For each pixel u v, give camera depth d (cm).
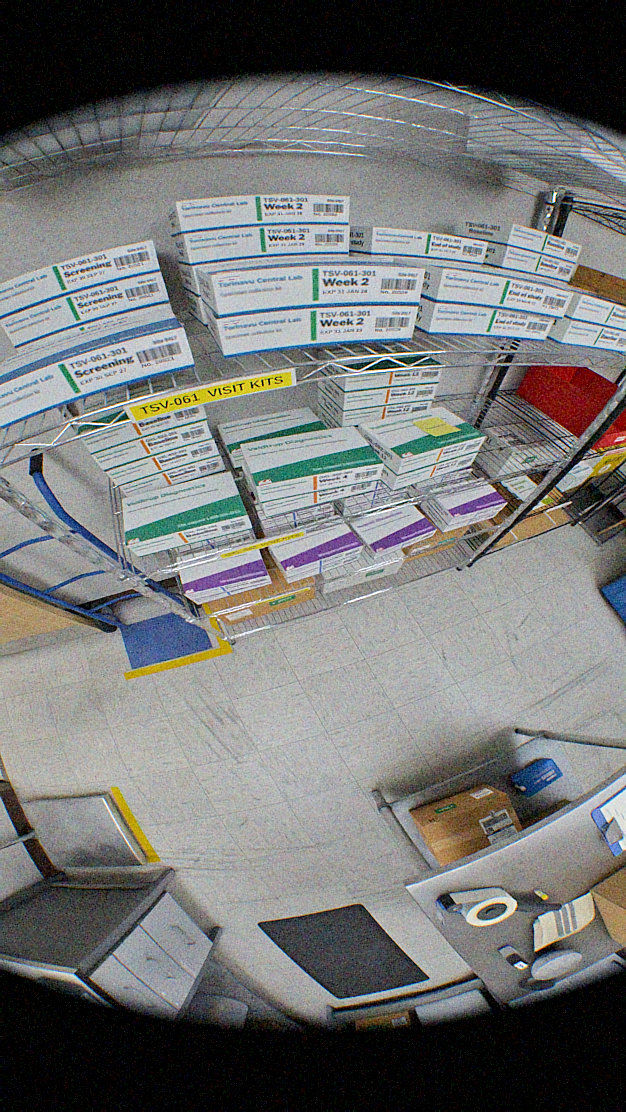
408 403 74.9
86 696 133.8
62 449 71.5
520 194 29.9
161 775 114.9
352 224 39.1
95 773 112.3
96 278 27.5
